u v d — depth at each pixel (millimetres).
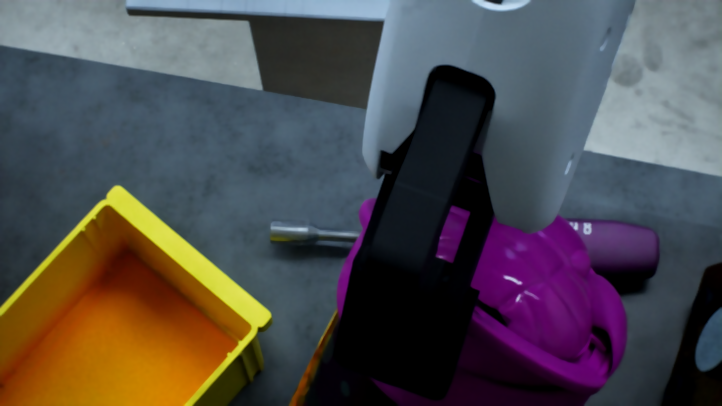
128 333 747
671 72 1779
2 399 736
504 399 377
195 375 738
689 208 768
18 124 795
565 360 392
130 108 796
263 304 756
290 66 1068
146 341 745
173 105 796
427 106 299
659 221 766
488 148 306
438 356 359
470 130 297
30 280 689
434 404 382
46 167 785
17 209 777
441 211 292
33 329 726
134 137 790
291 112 793
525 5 282
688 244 760
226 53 1803
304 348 747
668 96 1768
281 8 861
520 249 394
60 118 795
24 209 777
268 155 785
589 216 768
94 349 744
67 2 1835
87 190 780
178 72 1795
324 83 1093
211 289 685
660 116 1759
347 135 787
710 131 1751
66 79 804
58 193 780
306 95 1117
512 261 389
